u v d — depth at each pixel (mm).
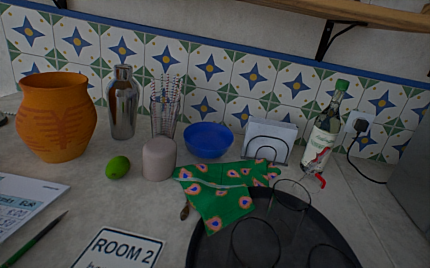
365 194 595
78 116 467
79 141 489
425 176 514
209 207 429
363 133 722
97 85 726
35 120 427
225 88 705
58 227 375
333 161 714
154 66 692
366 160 760
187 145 571
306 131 743
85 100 486
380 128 723
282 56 653
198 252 371
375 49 648
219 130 682
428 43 634
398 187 582
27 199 405
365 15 399
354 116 702
